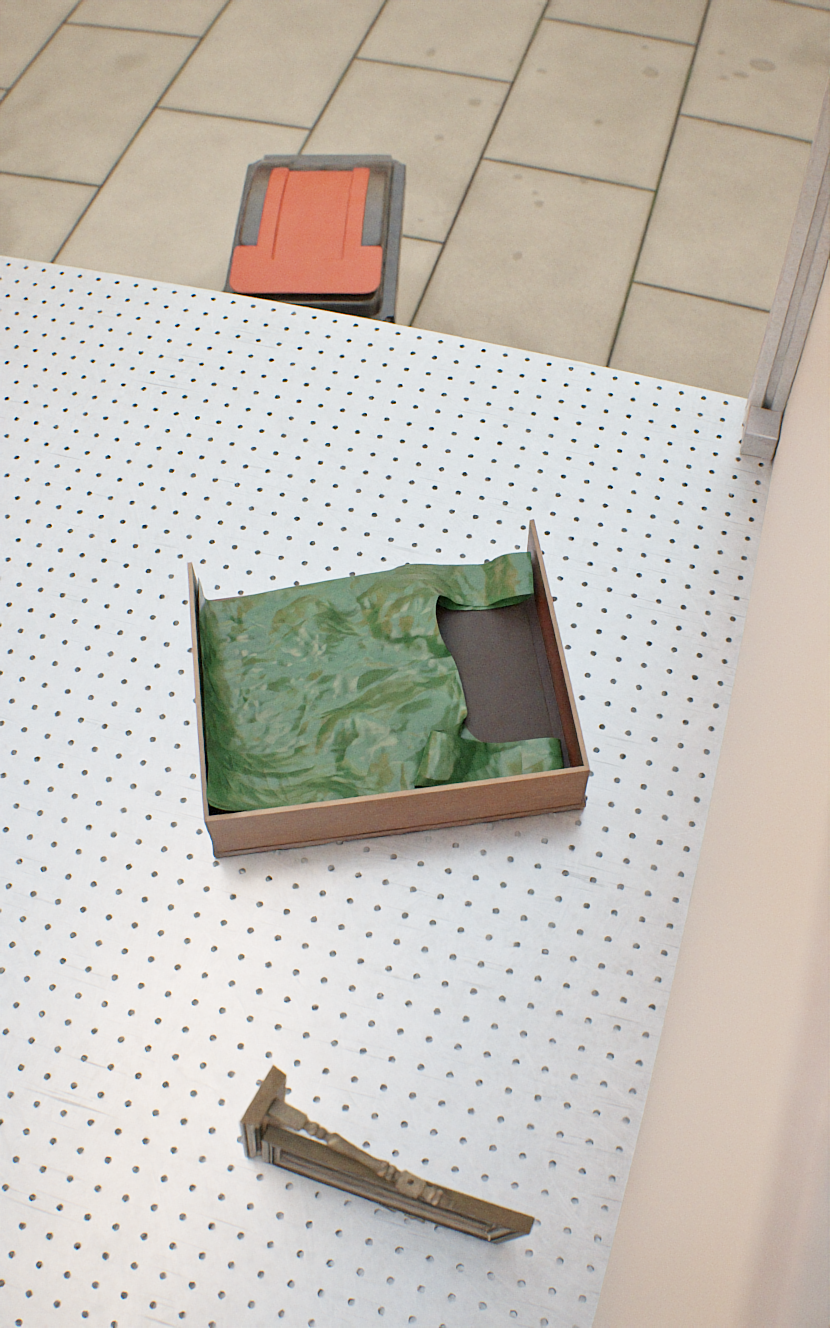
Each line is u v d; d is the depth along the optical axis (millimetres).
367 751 1248
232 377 1502
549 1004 1143
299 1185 1064
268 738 1256
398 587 1327
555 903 1190
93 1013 1137
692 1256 612
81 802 1239
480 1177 1068
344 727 1249
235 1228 1045
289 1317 1009
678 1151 785
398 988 1151
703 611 1344
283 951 1167
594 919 1182
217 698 1257
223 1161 1073
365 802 1157
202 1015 1137
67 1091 1101
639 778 1251
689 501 1413
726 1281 507
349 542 1386
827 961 294
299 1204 1056
